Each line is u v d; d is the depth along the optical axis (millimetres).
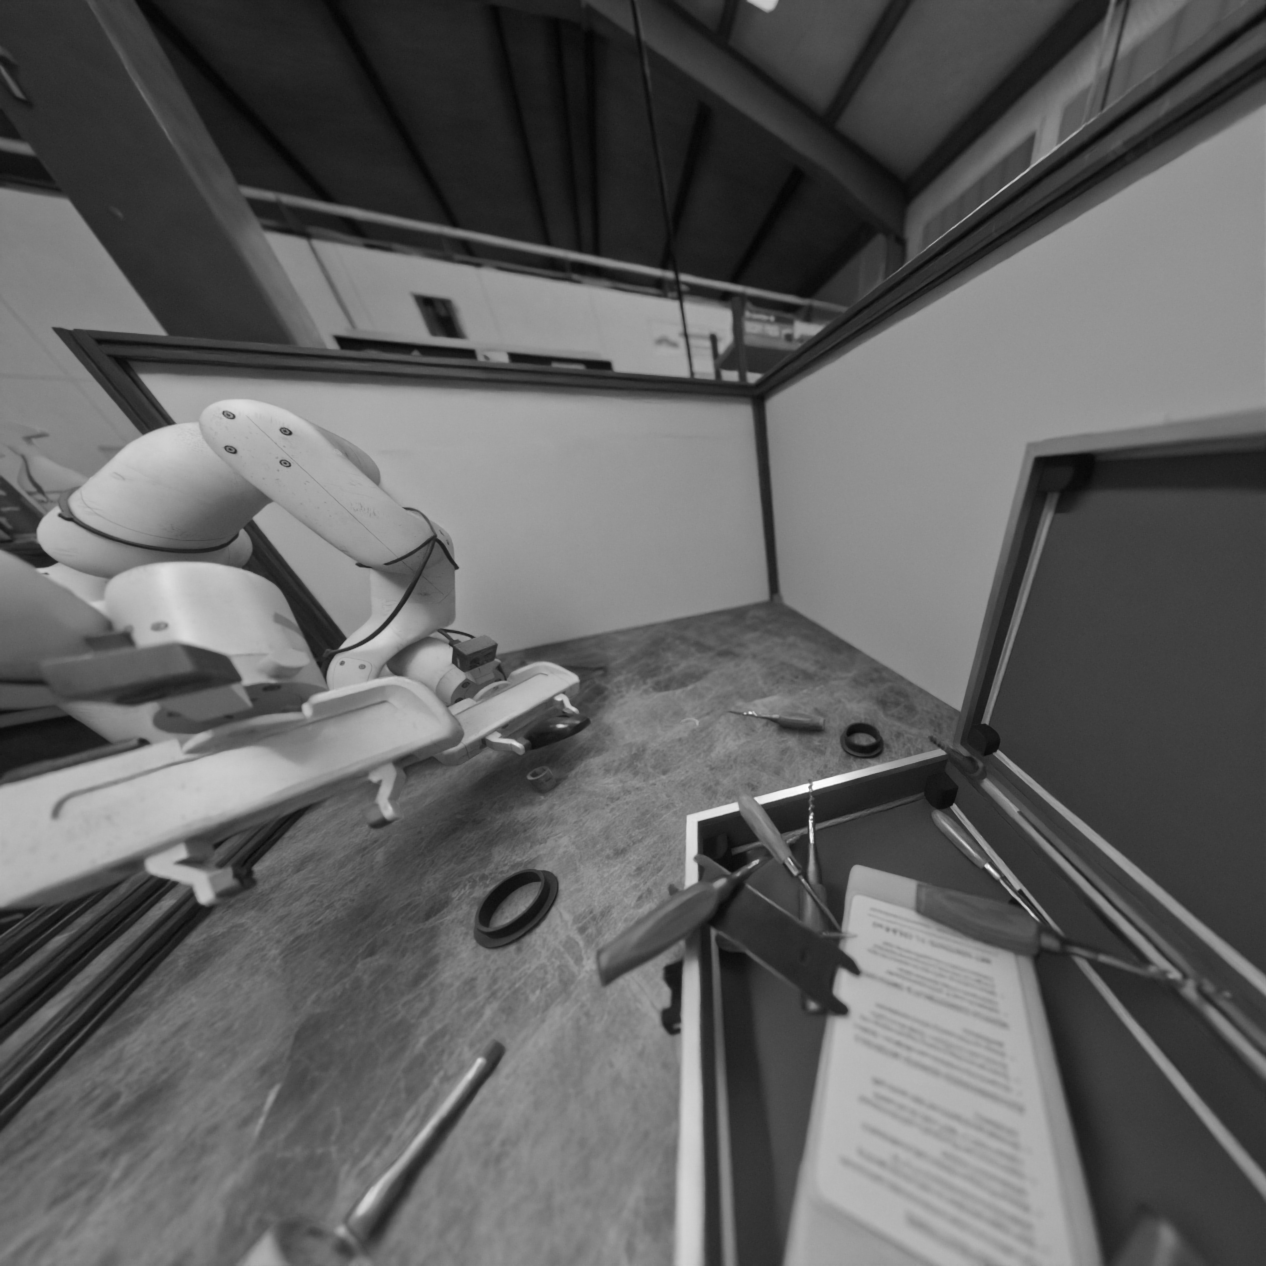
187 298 960
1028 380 376
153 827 212
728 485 1004
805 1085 227
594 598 965
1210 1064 203
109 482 339
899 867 351
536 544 853
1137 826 257
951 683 594
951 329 436
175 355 527
